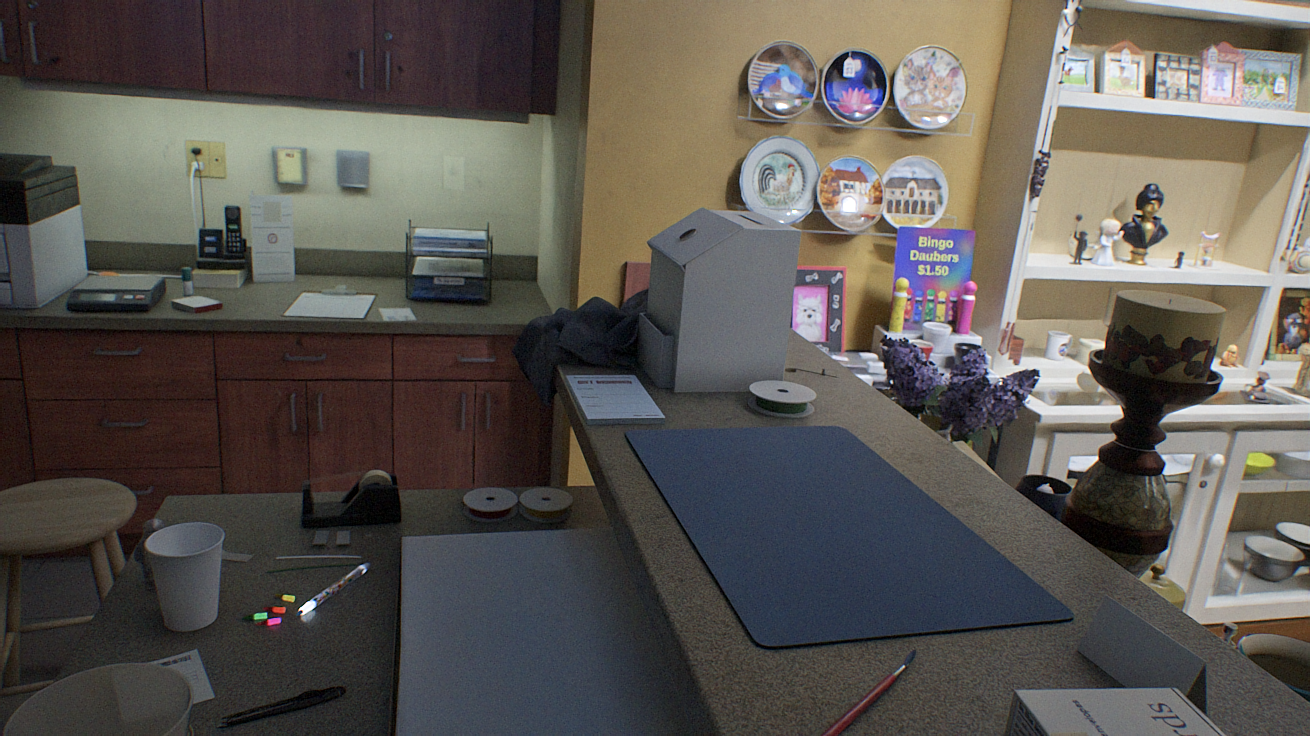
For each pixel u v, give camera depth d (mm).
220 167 2986
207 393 2613
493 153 3171
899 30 2412
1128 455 1033
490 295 2937
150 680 879
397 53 2706
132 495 2025
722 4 2290
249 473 2709
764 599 767
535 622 1214
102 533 1890
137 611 1206
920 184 2540
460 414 2802
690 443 1089
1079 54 2417
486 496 1562
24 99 2810
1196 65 2495
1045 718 582
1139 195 2592
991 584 822
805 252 2539
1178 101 2495
